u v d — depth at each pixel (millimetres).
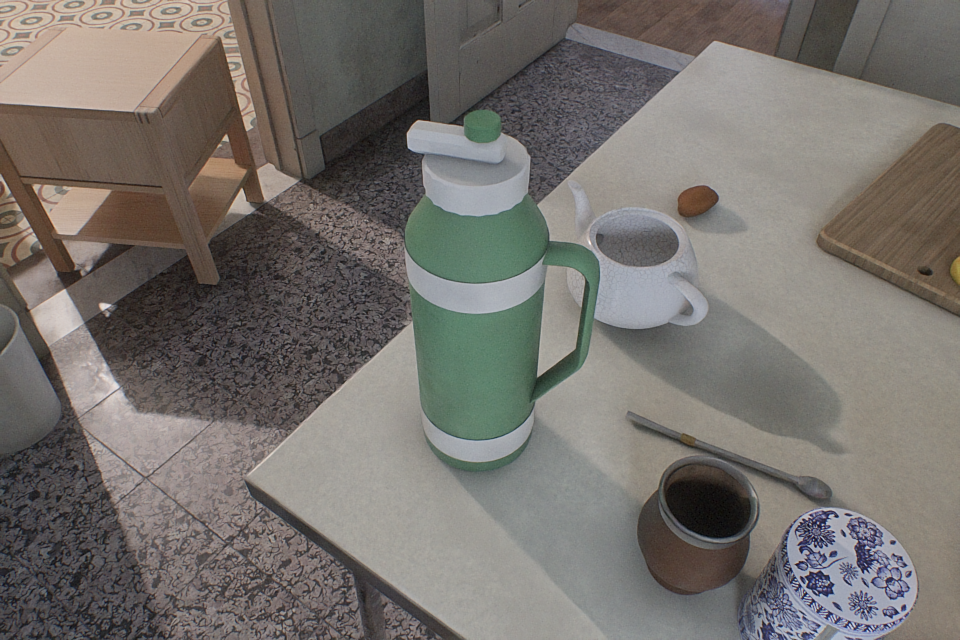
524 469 605
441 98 2314
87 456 1512
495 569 544
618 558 549
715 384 668
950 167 880
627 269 659
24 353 1436
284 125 2098
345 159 2284
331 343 1734
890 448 618
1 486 1463
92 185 1681
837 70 1938
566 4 2758
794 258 791
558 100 2538
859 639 419
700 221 837
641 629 512
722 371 679
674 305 678
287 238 2011
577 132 2392
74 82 1609
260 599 1299
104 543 1376
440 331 486
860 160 924
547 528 567
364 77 2251
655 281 661
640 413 645
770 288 758
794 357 691
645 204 860
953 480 596
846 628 412
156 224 1835
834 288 757
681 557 479
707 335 711
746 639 501
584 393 661
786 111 1009
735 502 505
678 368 681
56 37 1768
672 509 548
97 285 1879
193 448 1526
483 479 598
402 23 2292
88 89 1587
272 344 1732
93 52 1711
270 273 1910
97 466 1495
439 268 446
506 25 2461
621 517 573
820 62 2374
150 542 1377
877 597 414
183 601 1297
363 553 553
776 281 765
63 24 2986
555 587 534
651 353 695
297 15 1931
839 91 1048
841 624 411
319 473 603
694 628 513
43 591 1311
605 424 637
